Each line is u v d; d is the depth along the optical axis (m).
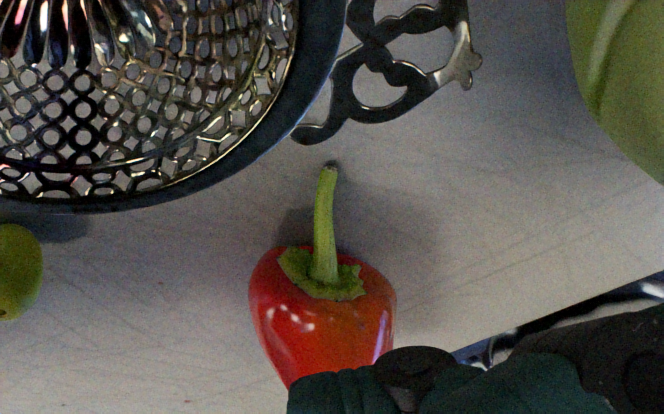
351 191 0.189
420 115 0.168
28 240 0.193
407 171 0.183
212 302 0.233
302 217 0.198
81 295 0.231
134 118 0.140
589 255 0.211
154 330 0.248
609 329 0.086
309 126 0.125
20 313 0.189
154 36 0.139
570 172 0.183
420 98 0.118
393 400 0.128
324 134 0.127
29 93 0.143
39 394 0.289
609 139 0.173
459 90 0.162
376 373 0.132
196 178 0.136
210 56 0.130
